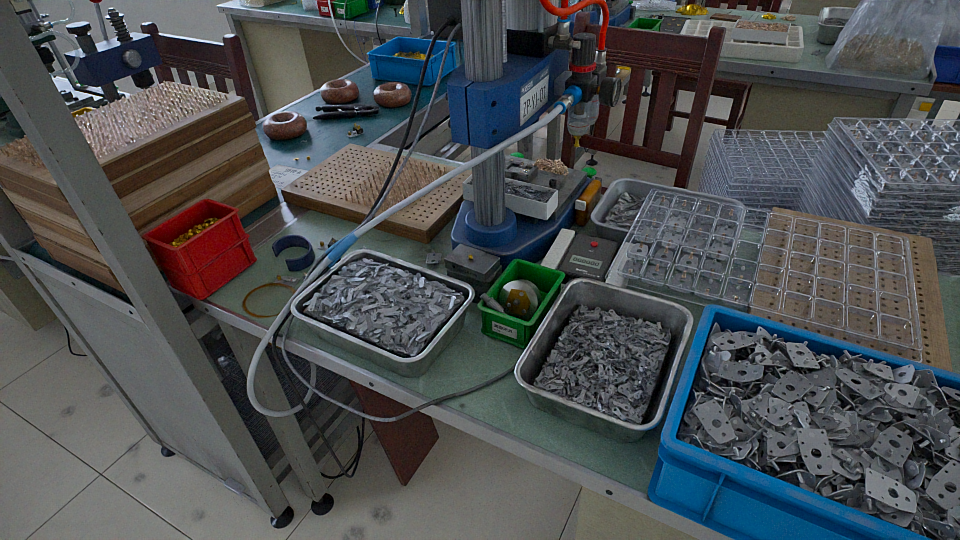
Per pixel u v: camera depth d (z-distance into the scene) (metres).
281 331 0.844
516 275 0.873
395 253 0.986
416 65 1.574
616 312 0.806
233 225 0.914
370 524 1.363
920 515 0.466
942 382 0.577
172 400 1.166
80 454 1.561
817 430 0.512
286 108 1.535
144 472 1.507
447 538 1.327
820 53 1.667
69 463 1.540
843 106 1.624
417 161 1.187
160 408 1.267
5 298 1.761
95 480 1.495
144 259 0.843
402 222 1.007
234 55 1.504
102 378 1.781
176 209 0.967
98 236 0.787
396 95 1.478
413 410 0.726
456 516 1.369
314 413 1.390
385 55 1.606
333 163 1.198
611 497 0.639
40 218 0.916
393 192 1.091
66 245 0.937
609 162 2.730
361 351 0.764
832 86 1.577
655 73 2.451
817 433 0.511
